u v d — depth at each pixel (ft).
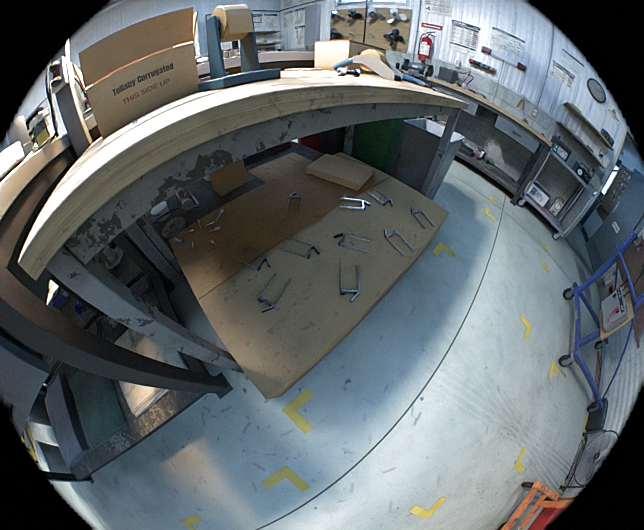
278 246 2.519
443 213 3.040
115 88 0.495
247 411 2.077
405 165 3.522
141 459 1.341
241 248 2.494
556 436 1.123
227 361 1.799
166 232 3.019
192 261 2.370
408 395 2.211
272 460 1.740
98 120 0.555
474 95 3.704
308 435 1.953
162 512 0.832
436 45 3.886
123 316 0.660
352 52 1.620
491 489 1.071
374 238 2.634
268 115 0.553
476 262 3.447
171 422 1.829
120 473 1.001
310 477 1.631
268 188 3.219
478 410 1.962
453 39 3.135
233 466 1.632
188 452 1.630
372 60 1.387
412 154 3.239
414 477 1.544
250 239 2.578
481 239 3.834
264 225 2.722
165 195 0.571
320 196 3.101
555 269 3.481
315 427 2.013
